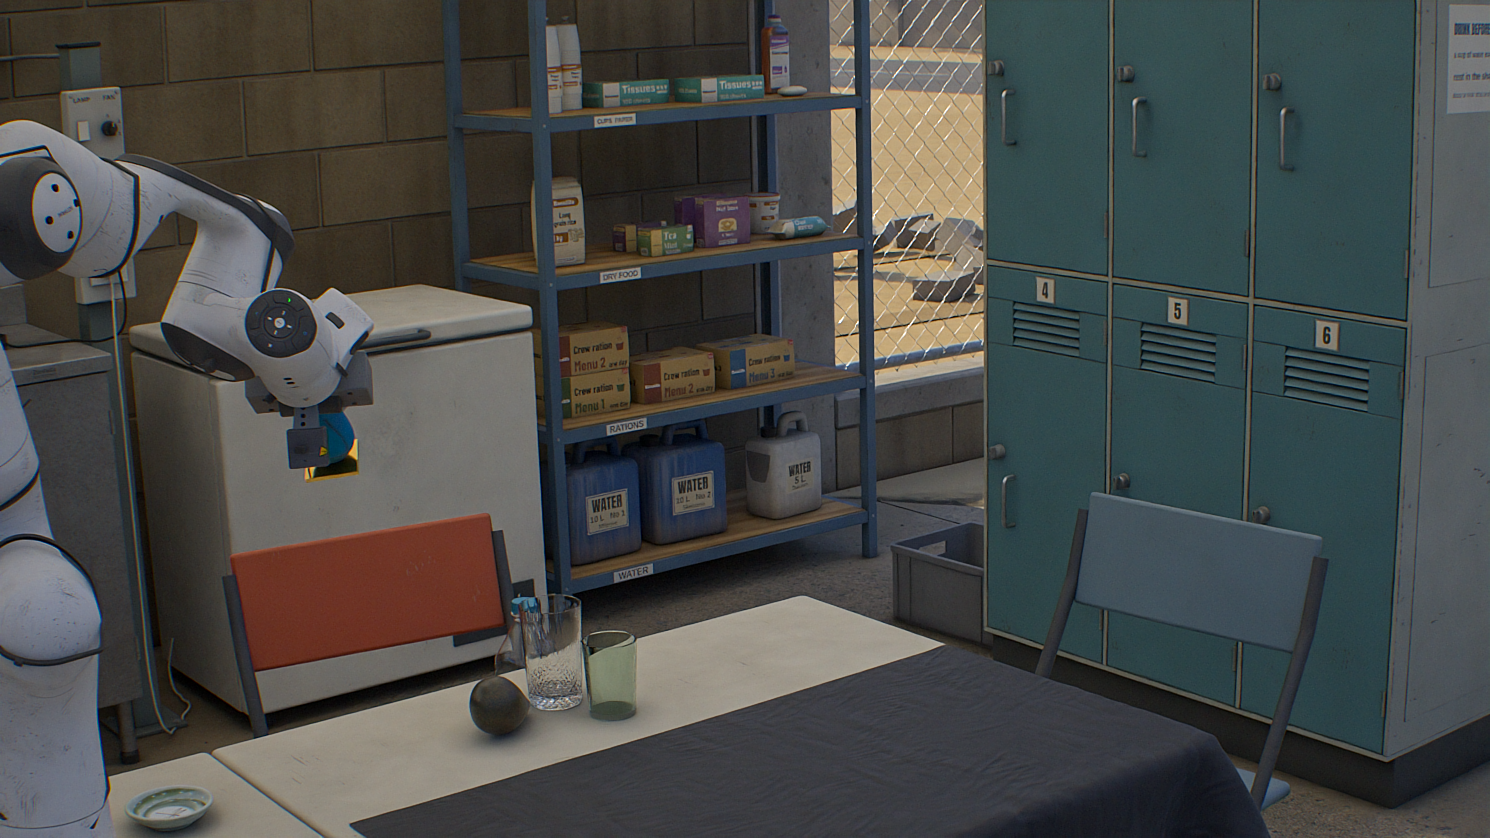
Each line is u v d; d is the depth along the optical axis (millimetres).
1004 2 4268
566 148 5499
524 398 4688
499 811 2113
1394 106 3573
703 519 5366
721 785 2179
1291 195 3793
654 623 5134
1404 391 3680
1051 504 4451
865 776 2199
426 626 2920
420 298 4799
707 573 5554
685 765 2235
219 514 4289
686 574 5548
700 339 5931
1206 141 3925
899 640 2646
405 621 2904
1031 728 2330
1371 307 3701
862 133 5361
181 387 4334
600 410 5107
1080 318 4279
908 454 6572
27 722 1650
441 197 5273
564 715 2392
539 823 2083
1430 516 3798
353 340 2105
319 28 4940
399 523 4530
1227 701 4160
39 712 1646
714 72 5773
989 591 4659
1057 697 2428
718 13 5742
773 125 5680
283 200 4973
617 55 5546
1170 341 4103
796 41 5944
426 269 5287
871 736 2314
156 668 4822
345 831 2063
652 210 5729
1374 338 3709
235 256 1988
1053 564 4482
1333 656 3924
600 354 5080
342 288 5133
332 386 2105
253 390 2135
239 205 1972
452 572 2943
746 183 5932
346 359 2109
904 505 6224
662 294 5809
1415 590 3812
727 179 5880
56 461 3949
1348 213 3699
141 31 4630
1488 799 3945
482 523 2968
